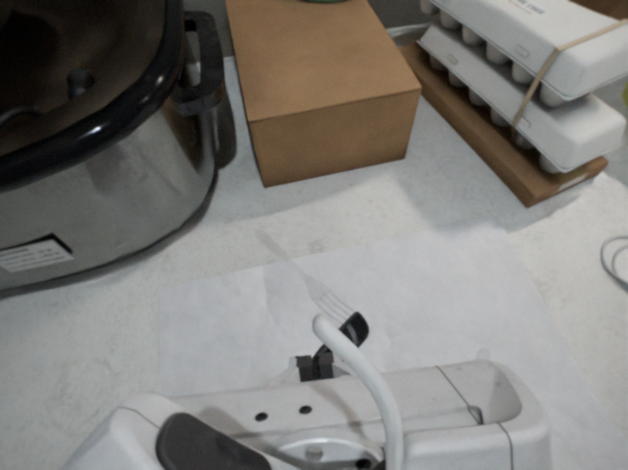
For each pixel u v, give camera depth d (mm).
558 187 455
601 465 322
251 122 416
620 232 443
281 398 188
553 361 369
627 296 400
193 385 380
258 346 398
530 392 157
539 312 398
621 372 360
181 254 464
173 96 359
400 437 94
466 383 179
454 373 188
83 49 481
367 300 417
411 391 179
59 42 487
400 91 422
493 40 439
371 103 428
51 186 311
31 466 347
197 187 437
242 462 91
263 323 410
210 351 398
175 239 476
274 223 480
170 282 444
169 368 391
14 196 304
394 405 91
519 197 473
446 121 557
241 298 428
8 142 285
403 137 487
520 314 398
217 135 573
